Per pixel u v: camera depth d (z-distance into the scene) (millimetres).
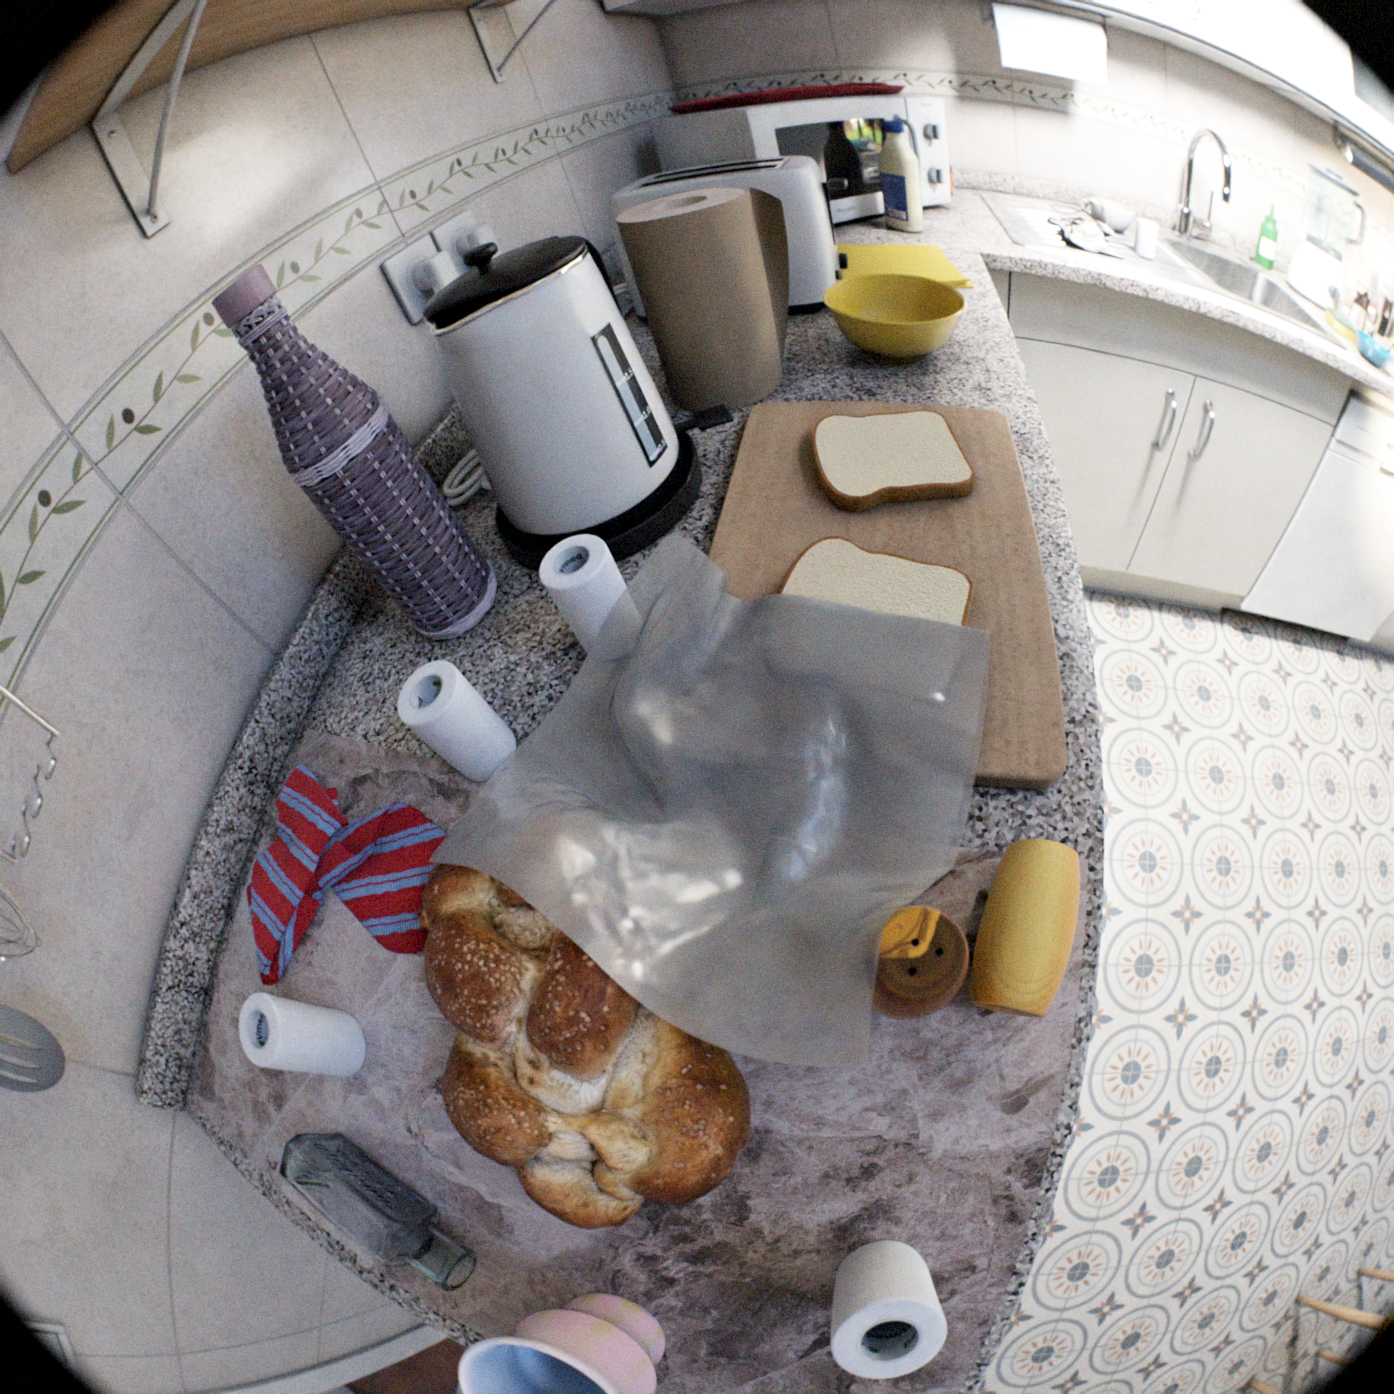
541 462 370
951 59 633
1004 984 210
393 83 303
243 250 269
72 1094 171
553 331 305
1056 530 372
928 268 634
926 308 514
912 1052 239
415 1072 276
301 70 200
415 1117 261
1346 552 778
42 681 205
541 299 288
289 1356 240
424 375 525
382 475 317
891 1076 236
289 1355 241
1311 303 556
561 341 312
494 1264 208
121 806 275
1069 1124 198
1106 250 640
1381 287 430
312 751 419
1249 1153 581
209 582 343
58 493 193
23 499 165
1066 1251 634
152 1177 214
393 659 447
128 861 278
